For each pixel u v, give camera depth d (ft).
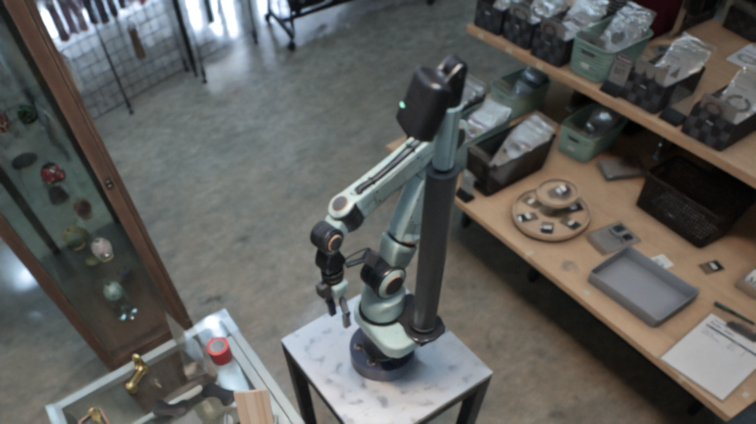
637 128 7.060
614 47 5.833
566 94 7.807
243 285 8.948
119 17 15.195
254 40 13.168
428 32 12.371
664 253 6.050
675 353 5.365
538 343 7.580
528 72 7.554
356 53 12.310
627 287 5.861
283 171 10.385
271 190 10.134
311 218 9.571
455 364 4.167
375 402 4.091
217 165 10.787
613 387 7.072
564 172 6.953
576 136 6.815
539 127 6.640
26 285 9.728
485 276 8.338
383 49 12.241
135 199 10.587
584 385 7.145
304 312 8.461
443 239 2.843
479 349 7.663
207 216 10.001
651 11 5.996
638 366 7.180
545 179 6.932
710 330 5.445
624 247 5.964
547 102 7.767
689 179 6.594
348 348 4.385
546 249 6.315
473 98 7.250
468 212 6.880
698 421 6.673
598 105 7.008
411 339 3.604
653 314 5.637
